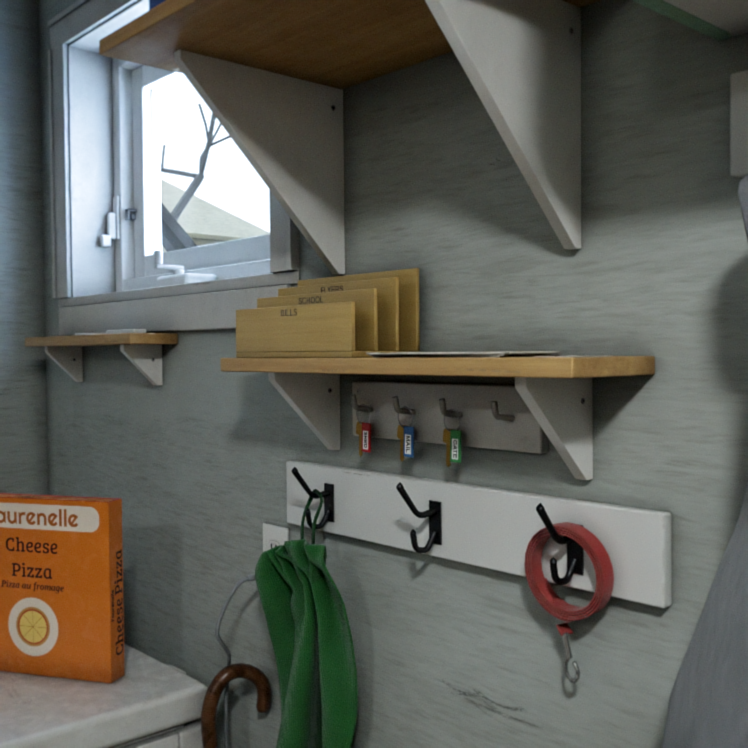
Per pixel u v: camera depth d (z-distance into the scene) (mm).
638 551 958
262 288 1467
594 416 1016
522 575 1075
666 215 944
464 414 1141
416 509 1151
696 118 916
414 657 1242
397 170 1244
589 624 1027
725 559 792
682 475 937
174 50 1147
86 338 1762
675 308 939
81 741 1321
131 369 1838
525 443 1069
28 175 2129
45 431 2165
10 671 1527
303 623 1329
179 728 1449
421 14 1031
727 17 832
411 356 1056
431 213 1197
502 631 1124
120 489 1888
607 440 1004
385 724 1290
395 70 1236
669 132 939
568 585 1026
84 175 2054
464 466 1164
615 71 985
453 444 1131
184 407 1685
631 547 964
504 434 1093
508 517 1089
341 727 1270
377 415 1263
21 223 2120
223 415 1586
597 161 1005
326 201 1306
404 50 1154
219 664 1616
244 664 1471
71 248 2039
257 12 1021
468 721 1170
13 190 2106
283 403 1453
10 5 2096
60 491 2117
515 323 1097
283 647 1379
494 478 1127
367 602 1312
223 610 1410
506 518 1091
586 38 1012
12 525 1518
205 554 1642
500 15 922
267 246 1706
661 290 950
